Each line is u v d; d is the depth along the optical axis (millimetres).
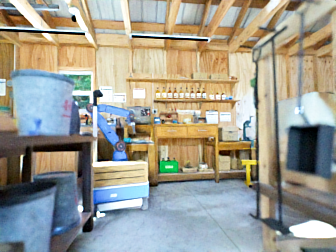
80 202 1980
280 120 3115
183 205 1842
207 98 3353
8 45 3071
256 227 1374
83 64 3207
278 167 783
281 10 2949
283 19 3259
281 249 923
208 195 2141
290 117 2902
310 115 2552
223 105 3385
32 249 763
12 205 706
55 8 2393
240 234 1280
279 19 3244
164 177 2686
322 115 2516
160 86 3255
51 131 927
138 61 3326
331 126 551
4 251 620
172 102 3271
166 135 2605
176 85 3291
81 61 3204
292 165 668
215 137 2720
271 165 947
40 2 2612
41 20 2564
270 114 958
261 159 992
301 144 665
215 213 1637
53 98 927
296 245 954
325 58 3803
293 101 2858
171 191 2325
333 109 2540
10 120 662
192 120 3303
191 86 3325
